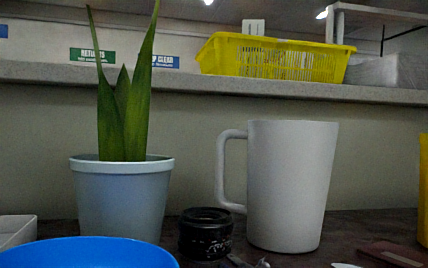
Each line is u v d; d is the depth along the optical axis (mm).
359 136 658
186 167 576
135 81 380
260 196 414
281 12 5697
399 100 629
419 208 460
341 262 384
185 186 578
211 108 582
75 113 528
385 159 676
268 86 563
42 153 519
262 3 5323
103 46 5878
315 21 6103
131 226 369
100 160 388
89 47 5822
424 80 859
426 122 696
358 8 1008
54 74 481
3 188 509
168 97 562
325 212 625
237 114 594
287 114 617
